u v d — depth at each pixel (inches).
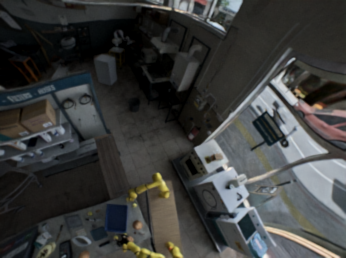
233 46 59.55
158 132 128.11
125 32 156.42
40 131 45.55
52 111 48.66
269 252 79.18
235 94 70.27
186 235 81.80
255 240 54.59
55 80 40.79
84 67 164.12
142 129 126.26
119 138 115.87
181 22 87.03
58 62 143.12
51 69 151.25
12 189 69.18
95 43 171.10
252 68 55.02
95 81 151.32
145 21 137.80
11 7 101.87
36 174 79.60
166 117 140.96
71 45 136.55
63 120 61.79
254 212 62.90
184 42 93.74
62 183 83.31
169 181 72.25
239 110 77.15
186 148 124.44
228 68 68.42
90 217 49.76
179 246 53.11
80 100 54.82
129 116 131.72
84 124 73.13
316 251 50.36
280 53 39.13
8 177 72.34
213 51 73.24
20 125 37.49
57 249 38.35
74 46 156.61
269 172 66.47
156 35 127.34
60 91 47.62
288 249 83.34
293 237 56.16
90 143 83.34
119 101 140.30
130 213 55.24
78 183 87.05
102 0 121.18
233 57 62.57
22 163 54.98
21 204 66.01
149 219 80.37
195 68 88.41
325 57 30.82
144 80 155.47
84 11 119.45
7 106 37.55
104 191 88.91
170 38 107.77
